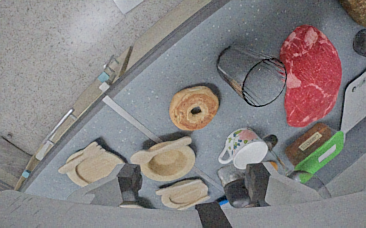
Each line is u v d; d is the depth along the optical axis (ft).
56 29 2.806
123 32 3.199
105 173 1.148
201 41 0.824
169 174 1.194
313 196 0.222
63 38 2.938
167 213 0.185
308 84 1.078
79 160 0.978
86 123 0.919
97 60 3.366
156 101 0.952
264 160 1.553
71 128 0.957
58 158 1.003
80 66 3.334
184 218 0.176
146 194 1.419
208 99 0.914
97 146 0.957
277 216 0.169
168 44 0.795
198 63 0.885
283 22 0.852
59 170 0.983
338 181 1.565
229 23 0.801
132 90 0.882
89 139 0.983
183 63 0.867
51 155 0.976
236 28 0.823
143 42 2.054
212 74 0.940
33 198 0.189
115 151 1.081
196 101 0.904
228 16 0.781
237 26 0.818
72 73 3.363
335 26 0.928
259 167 0.320
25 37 2.677
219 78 0.964
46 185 1.109
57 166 1.036
